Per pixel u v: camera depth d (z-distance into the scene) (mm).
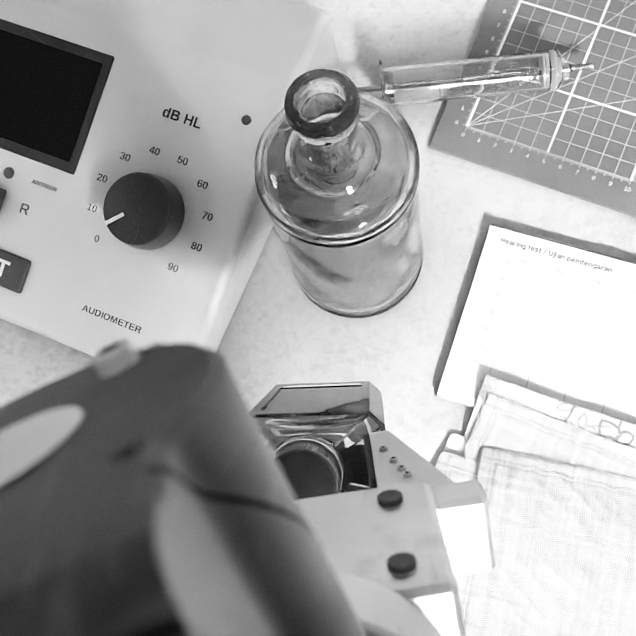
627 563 472
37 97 522
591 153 537
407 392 517
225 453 98
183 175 504
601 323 509
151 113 508
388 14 580
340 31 581
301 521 110
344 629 110
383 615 167
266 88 494
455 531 233
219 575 85
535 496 486
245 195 496
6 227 527
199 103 502
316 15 500
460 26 572
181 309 504
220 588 83
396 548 194
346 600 118
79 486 87
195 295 502
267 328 536
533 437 496
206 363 107
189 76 504
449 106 555
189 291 503
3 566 77
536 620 470
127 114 511
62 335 519
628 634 463
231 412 102
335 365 526
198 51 503
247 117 495
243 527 97
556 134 543
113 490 82
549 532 480
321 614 106
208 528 90
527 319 514
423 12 578
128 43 511
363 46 576
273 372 529
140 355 126
